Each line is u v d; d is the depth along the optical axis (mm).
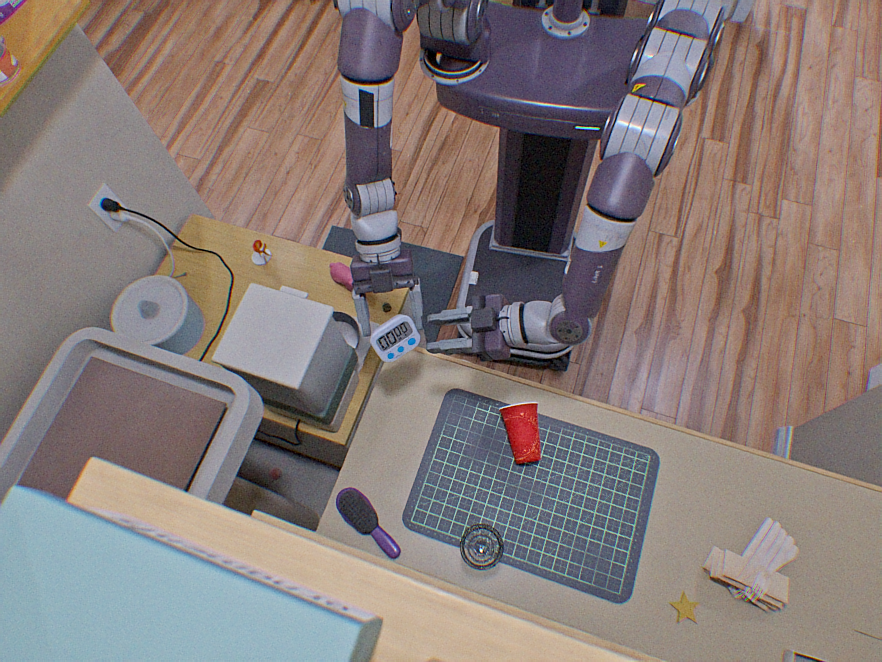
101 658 255
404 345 994
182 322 1421
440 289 2175
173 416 899
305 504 1874
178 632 258
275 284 1583
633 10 2694
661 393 1987
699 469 1146
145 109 2607
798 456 1730
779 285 2119
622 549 1094
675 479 1141
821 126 2387
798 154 2338
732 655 1019
